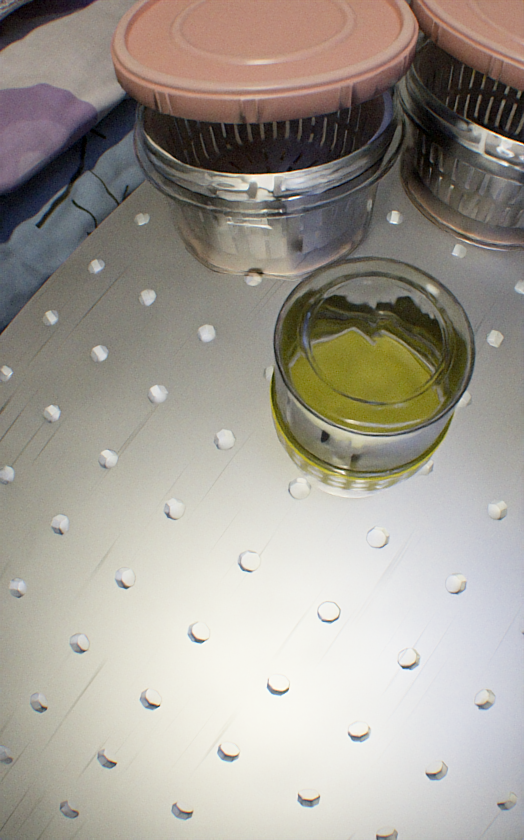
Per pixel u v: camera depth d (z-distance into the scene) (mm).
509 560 301
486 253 381
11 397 331
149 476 315
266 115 220
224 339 350
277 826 238
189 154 366
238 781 249
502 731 261
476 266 376
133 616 284
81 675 268
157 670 273
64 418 327
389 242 382
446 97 389
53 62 536
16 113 509
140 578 292
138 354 344
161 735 258
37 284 632
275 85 208
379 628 286
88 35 552
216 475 317
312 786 249
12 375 337
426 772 262
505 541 305
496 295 368
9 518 301
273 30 239
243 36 236
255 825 238
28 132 521
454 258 378
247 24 242
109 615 283
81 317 354
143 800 240
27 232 614
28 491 308
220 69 223
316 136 392
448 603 291
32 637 274
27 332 349
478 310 362
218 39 235
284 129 394
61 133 550
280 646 281
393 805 245
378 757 257
